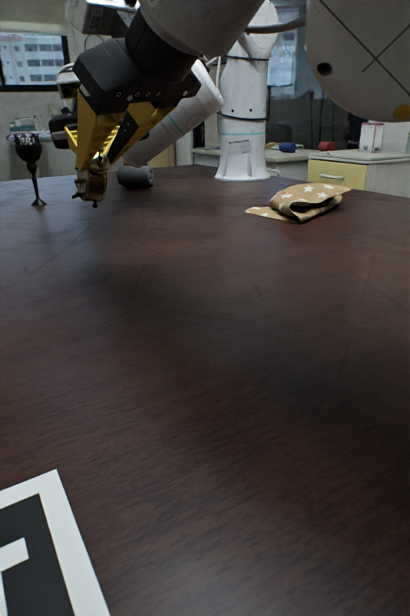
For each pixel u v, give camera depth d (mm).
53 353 321
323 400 258
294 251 540
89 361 309
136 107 431
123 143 461
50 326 364
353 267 478
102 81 335
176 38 310
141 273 481
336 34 188
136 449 225
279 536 176
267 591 155
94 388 277
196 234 634
